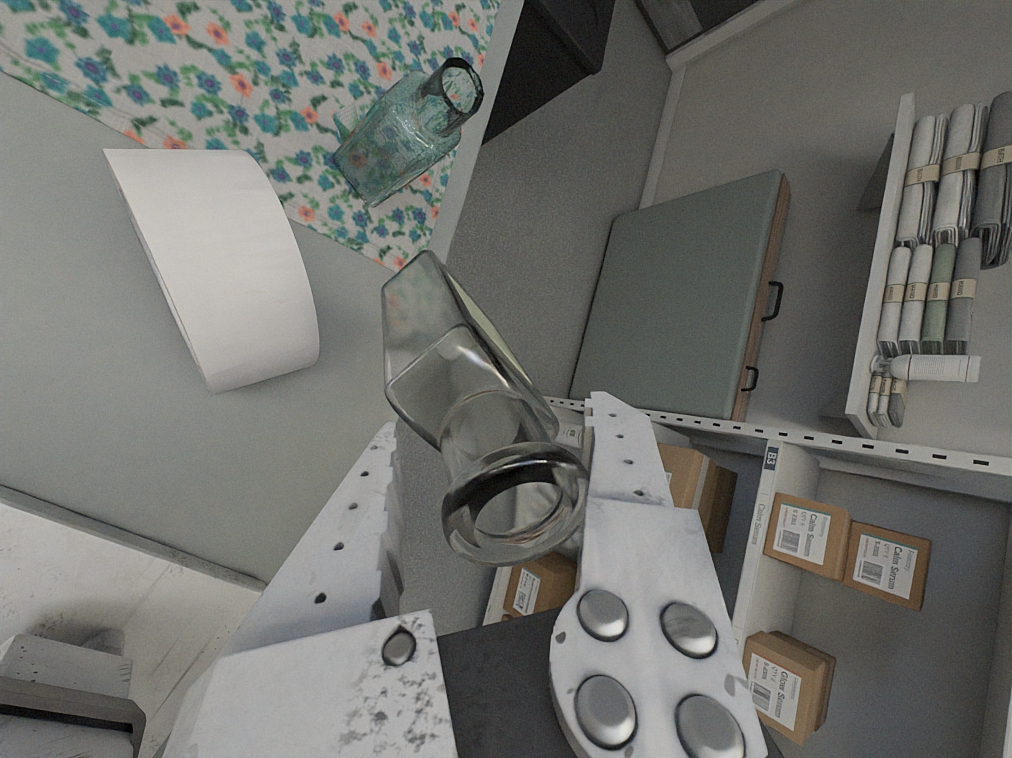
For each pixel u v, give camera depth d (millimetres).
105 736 143
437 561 1441
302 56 251
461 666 51
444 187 323
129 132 205
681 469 1113
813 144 1497
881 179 1191
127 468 217
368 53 276
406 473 1328
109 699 154
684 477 1100
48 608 191
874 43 1436
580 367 1782
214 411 240
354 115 264
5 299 185
